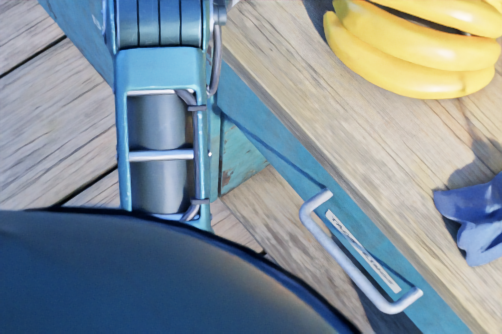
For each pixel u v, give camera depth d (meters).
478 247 0.705
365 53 0.738
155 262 0.118
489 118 0.759
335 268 1.454
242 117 0.936
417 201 0.729
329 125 0.749
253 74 0.763
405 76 0.731
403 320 1.429
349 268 0.823
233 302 0.116
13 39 1.703
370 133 0.748
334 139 0.745
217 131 1.129
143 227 0.135
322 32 0.779
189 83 0.533
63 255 0.113
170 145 0.547
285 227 1.474
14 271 0.106
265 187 1.497
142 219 0.158
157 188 0.551
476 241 0.703
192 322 0.108
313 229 0.835
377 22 0.712
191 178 0.563
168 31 0.523
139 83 0.528
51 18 1.723
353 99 0.758
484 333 0.704
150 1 0.517
